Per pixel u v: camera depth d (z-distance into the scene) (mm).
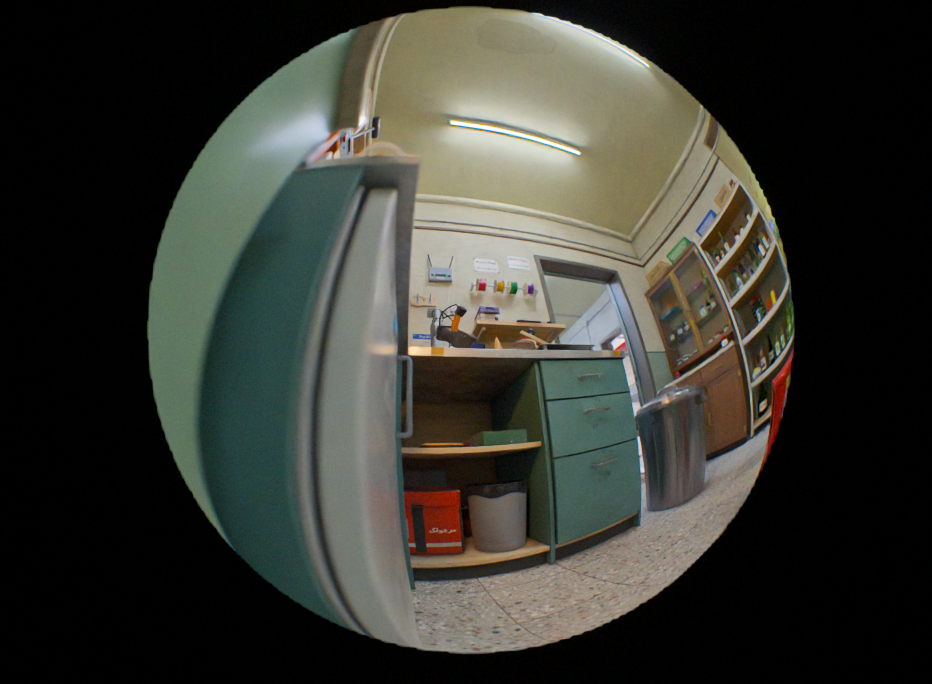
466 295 1994
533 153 2036
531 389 1076
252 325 188
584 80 1210
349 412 206
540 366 1057
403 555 446
